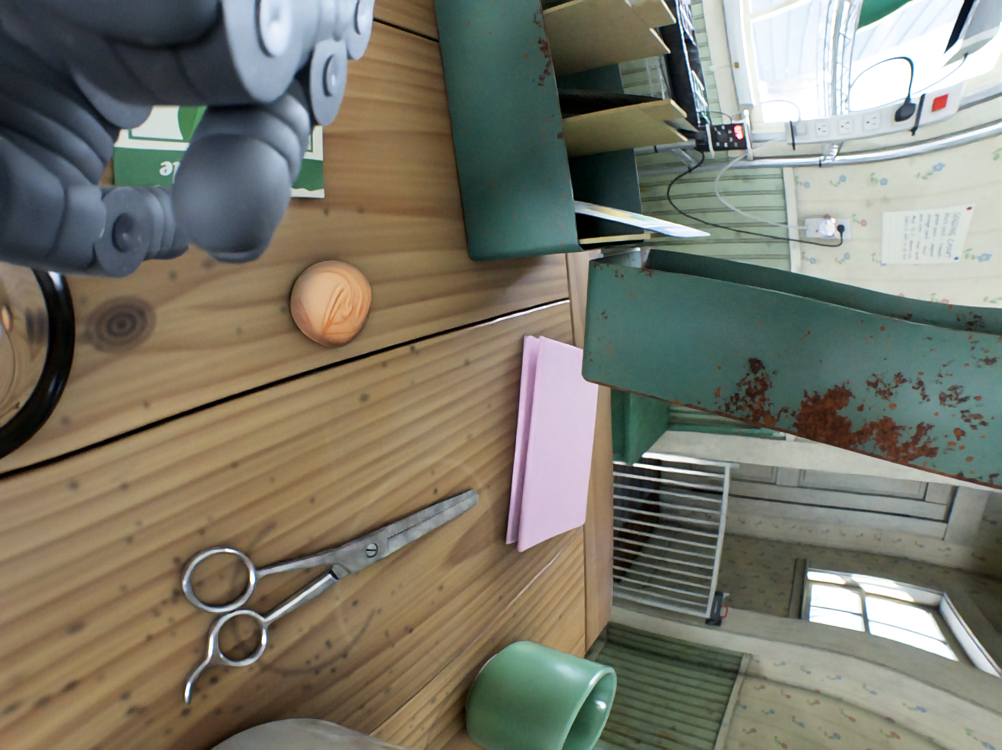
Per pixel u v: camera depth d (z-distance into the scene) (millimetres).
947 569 2173
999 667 1661
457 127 227
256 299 157
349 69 174
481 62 205
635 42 217
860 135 766
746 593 2461
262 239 55
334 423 190
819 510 2607
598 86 269
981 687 1370
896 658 1477
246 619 156
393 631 222
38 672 101
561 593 377
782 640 1722
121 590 117
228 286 148
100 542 113
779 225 1305
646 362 208
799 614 2141
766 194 1362
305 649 178
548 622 363
